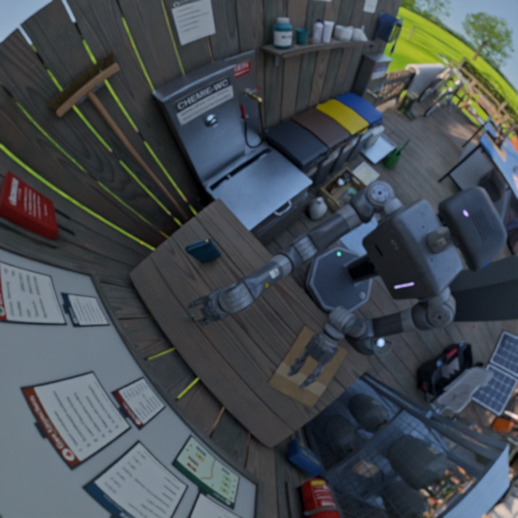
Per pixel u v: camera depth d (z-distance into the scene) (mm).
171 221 1523
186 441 412
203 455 408
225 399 722
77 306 424
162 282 825
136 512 114
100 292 560
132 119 680
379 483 671
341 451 1012
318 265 1474
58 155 509
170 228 1583
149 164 964
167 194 1163
